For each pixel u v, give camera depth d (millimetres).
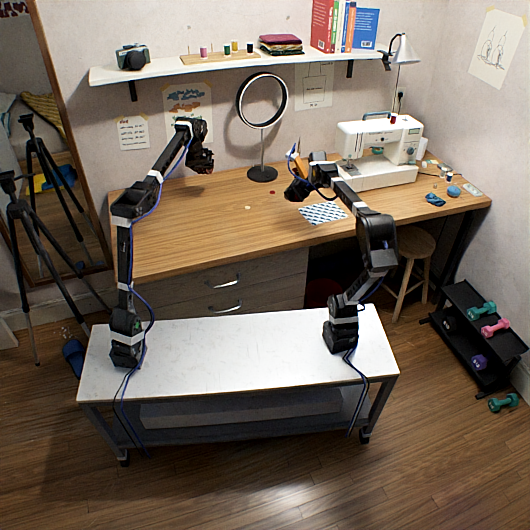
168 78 1555
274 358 1337
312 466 1611
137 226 1575
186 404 1475
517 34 1432
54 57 1350
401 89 1947
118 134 1635
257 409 1468
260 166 1906
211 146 1828
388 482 1554
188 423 1492
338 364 1320
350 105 1924
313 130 1953
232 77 1643
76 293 2110
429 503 1483
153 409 1454
